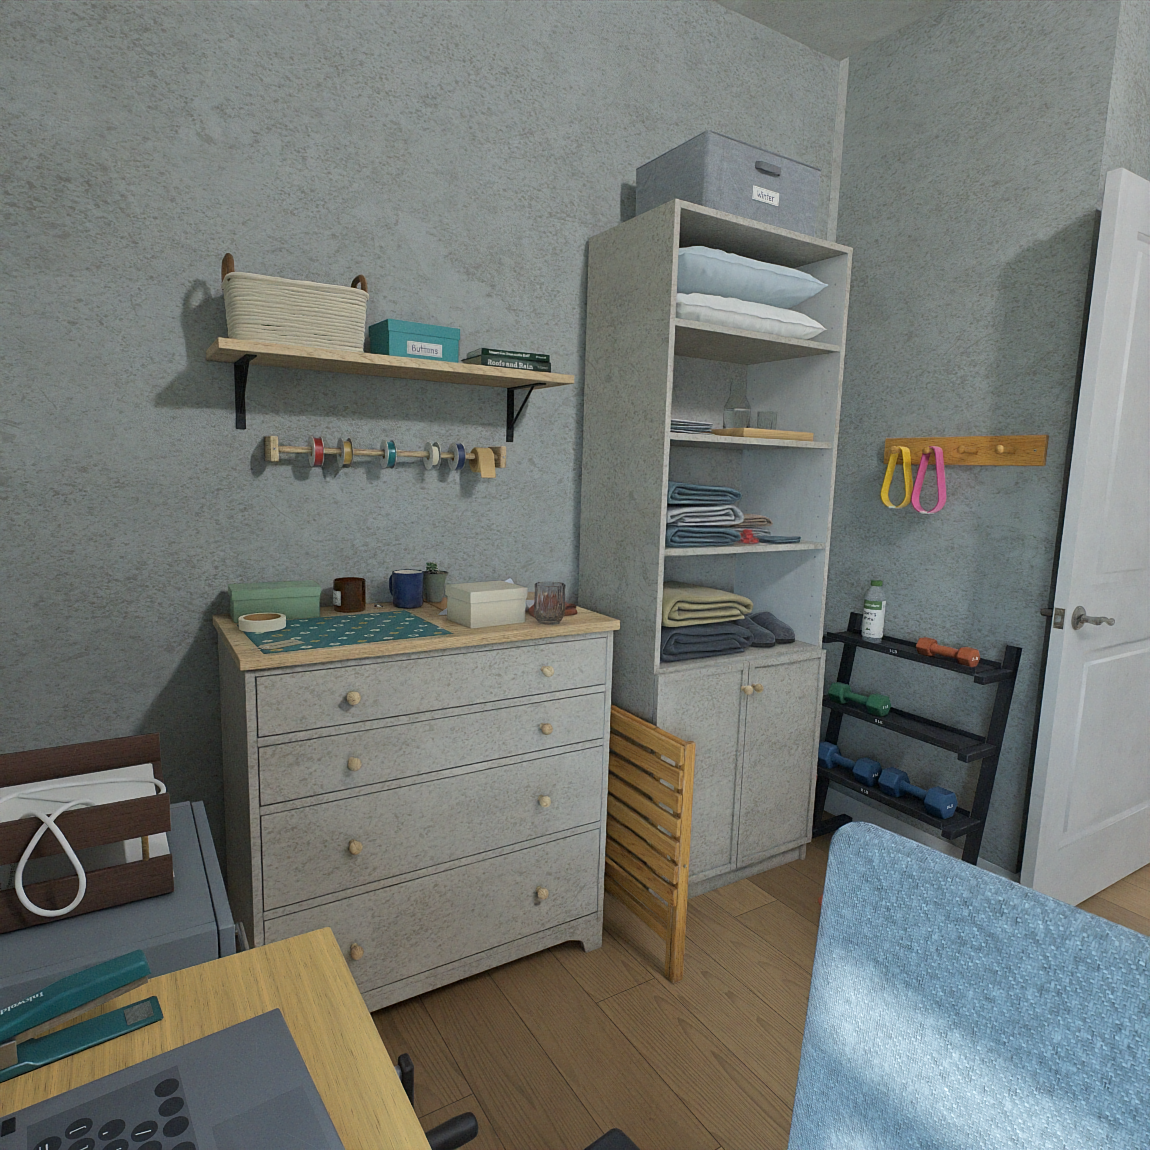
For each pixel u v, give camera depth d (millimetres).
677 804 1771
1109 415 1918
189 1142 567
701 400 2469
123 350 1626
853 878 665
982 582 2285
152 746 1164
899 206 2460
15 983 804
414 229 1923
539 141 2072
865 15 2362
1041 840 2040
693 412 2458
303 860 1521
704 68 2330
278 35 1701
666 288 1886
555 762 1822
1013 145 2145
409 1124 602
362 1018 715
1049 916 554
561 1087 1530
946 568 2382
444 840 1688
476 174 1990
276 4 1691
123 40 1553
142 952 707
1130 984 510
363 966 1624
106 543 1658
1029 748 2190
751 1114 1479
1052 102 2052
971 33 2231
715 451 2532
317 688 1489
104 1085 616
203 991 745
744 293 2119
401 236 1908
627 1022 1716
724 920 2118
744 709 2188
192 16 1611
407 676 1587
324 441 1876
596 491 2207
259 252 1741
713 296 2007
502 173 2028
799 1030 1707
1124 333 1902
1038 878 2061
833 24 2414
